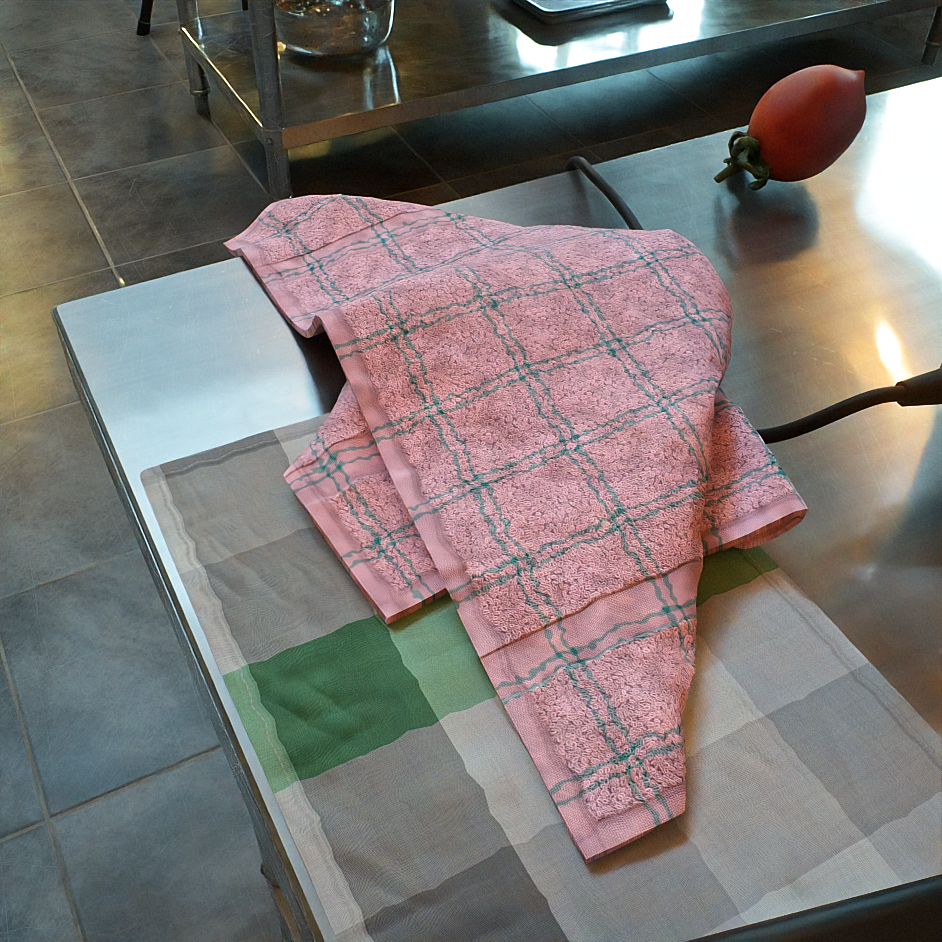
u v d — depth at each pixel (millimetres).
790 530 426
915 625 394
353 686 368
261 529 418
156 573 420
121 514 1491
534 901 315
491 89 2048
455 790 339
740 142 595
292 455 448
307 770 345
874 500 439
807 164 589
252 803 351
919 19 2845
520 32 2217
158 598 1388
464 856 325
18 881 1114
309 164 2197
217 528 418
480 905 314
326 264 541
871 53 2674
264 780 343
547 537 392
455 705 363
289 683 368
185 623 387
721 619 392
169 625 1357
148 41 2613
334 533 407
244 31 2189
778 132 582
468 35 2200
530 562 386
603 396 430
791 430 422
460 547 394
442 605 394
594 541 389
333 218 560
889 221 596
